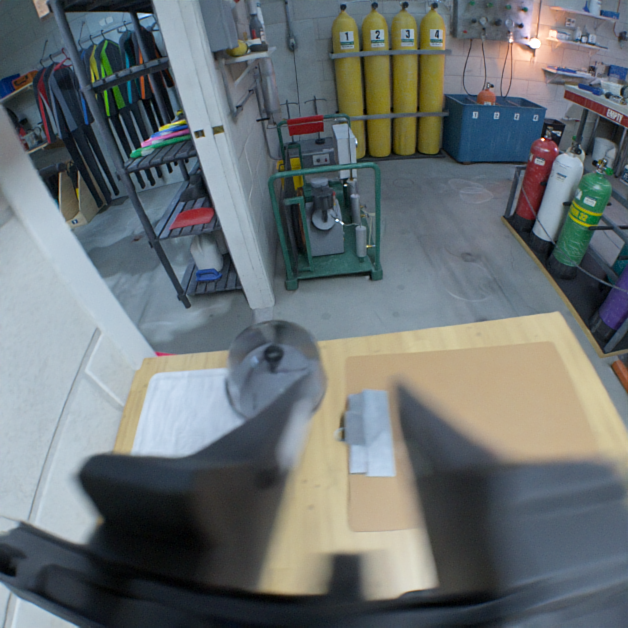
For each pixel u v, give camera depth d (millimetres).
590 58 2263
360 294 1829
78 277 359
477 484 51
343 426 383
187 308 1938
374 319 1692
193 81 969
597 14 1838
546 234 1731
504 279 1766
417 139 3170
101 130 1120
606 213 2141
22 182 264
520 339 427
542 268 1758
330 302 1816
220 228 1540
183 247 2429
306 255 1971
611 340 1236
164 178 3391
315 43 2455
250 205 1520
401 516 299
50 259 314
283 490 93
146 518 51
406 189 2616
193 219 1626
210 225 1557
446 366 415
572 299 1538
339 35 2220
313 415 382
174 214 1716
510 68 2509
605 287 1491
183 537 52
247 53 1292
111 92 2329
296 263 1817
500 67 2516
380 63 2385
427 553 75
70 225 3131
